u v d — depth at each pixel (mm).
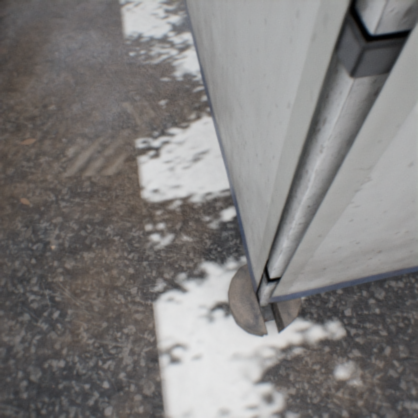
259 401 874
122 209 1127
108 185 1169
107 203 1139
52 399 889
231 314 946
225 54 651
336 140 288
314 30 243
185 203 1131
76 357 932
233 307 888
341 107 253
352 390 881
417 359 909
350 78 231
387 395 874
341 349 924
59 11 1589
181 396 884
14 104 1342
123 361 925
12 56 1463
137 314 978
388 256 667
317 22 236
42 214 1127
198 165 1194
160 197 1142
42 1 1625
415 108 250
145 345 941
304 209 407
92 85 1377
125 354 932
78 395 891
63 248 1072
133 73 1401
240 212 884
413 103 243
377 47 196
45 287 1019
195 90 1351
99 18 1560
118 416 868
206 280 1016
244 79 510
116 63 1429
